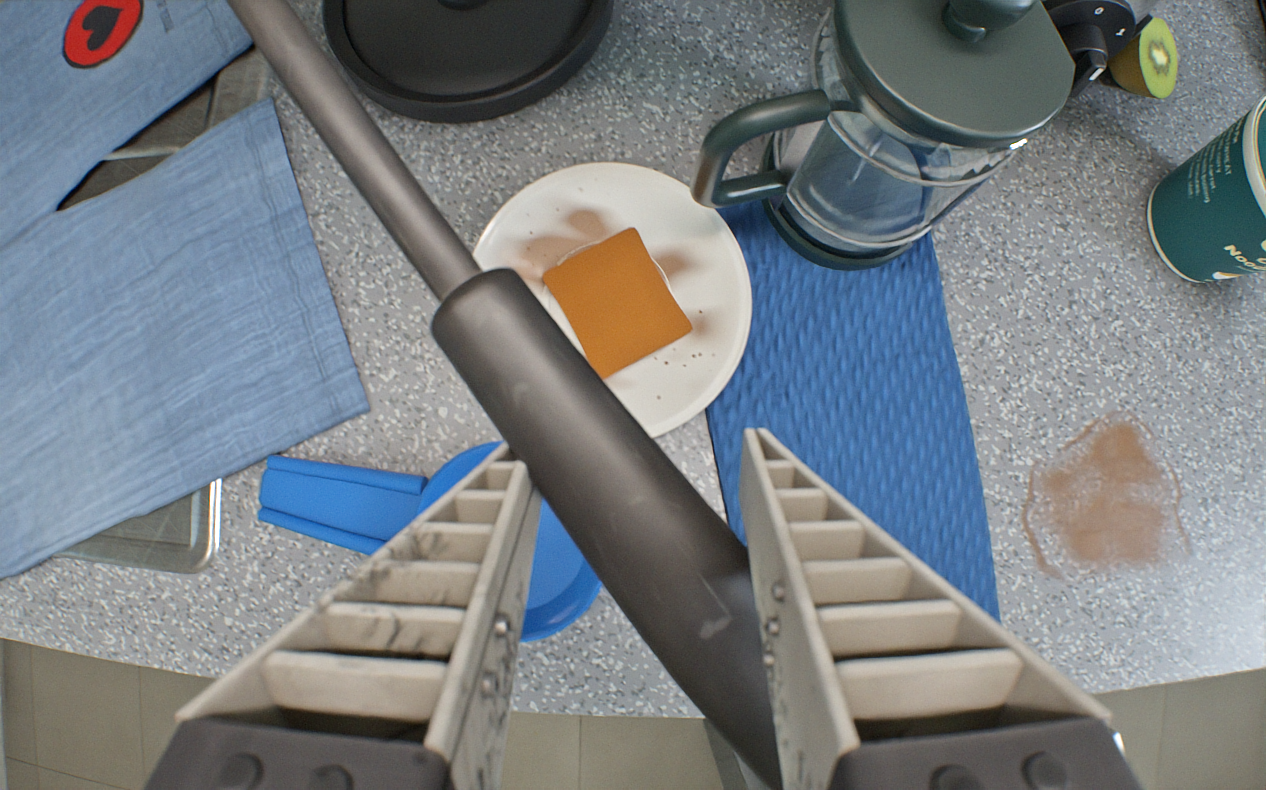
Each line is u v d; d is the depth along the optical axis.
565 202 0.378
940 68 0.221
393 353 0.384
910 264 0.374
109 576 0.369
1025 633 0.362
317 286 0.386
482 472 0.114
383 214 0.111
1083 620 0.362
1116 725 1.203
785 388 0.377
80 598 0.368
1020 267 0.387
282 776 0.057
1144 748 1.194
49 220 0.396
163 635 0.365
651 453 0.117
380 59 0.389
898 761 0.058
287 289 0.386
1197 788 1.178
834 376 0.378
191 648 0.364
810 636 0.075
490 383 0.113
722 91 0.401
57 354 0.383
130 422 0.378
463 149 0.398
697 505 0.118
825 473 0.372
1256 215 0.295
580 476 0.114
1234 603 0.360
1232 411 0.375
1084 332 0.382
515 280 0.114
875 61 0.221
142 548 0.368
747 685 0.117
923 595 0.085
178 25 0.412
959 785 0.055
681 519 0.116
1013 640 0.072
